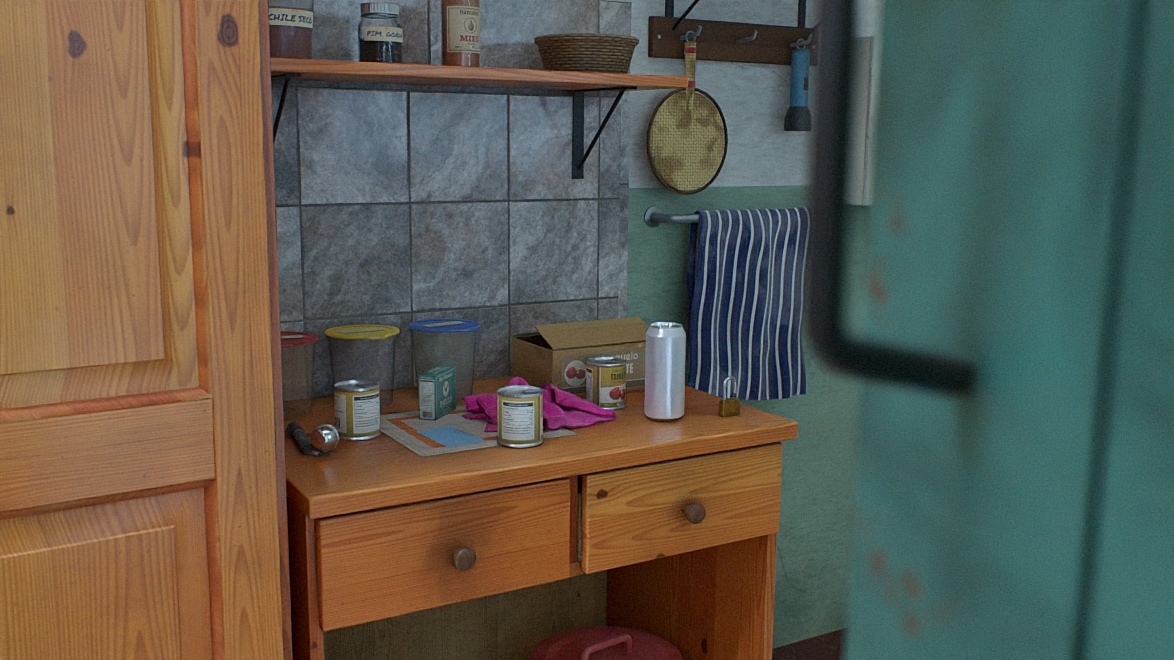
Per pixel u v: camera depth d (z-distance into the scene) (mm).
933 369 310
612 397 1910
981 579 320
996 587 314
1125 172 268
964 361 316
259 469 1374
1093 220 274
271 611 1410
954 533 331
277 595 1411
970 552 324
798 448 2625
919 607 349
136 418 1282
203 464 1334
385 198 1998
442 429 1772
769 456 1845
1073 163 279
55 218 1207
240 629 1390
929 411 340
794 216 2400
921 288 341
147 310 1275
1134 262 263
